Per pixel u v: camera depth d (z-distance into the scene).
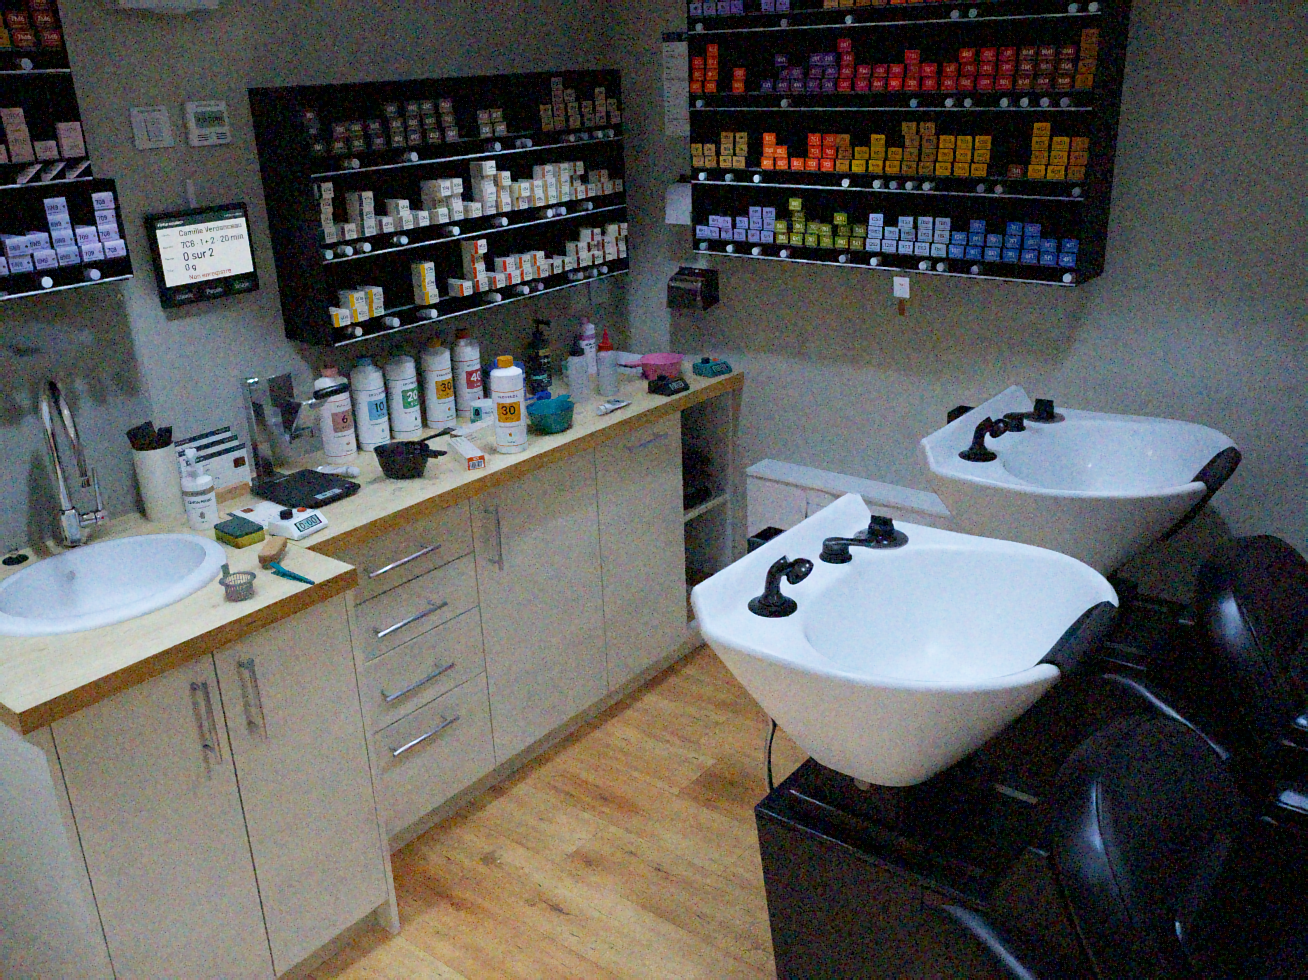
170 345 2.572
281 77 2.658
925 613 2.081
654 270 3.609
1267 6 2.406
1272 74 2.437
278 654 2.187
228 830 2.176
